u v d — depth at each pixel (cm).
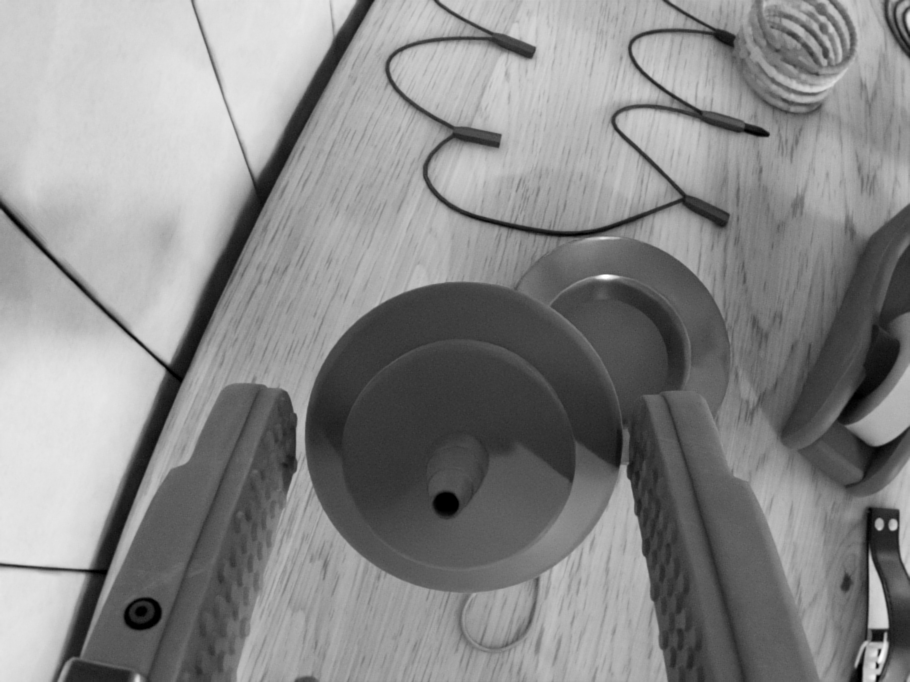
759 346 35.2
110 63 20.4
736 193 38.1
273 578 30.2
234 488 9.2
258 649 29.1
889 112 41.5
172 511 8.7
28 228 19.3
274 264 35.0
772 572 7.8
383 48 39.8
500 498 10.9
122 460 30.9
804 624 30.7
